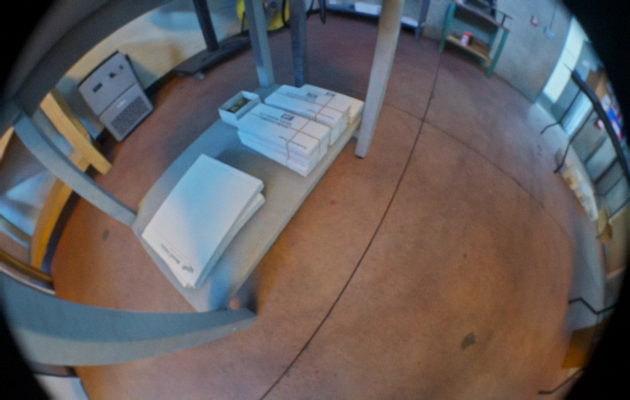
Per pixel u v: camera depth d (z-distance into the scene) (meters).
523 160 0.803
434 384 0.380
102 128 0.959
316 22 1.913
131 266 0.602
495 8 0.689
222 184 0.451
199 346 0.482
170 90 1.228
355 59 1.261
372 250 0.624
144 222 0.476
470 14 1.137
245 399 0.398
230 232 0.412
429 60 1.367
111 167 0.879
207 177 0.463
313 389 0.423
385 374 0.430
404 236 0.640
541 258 0.512
